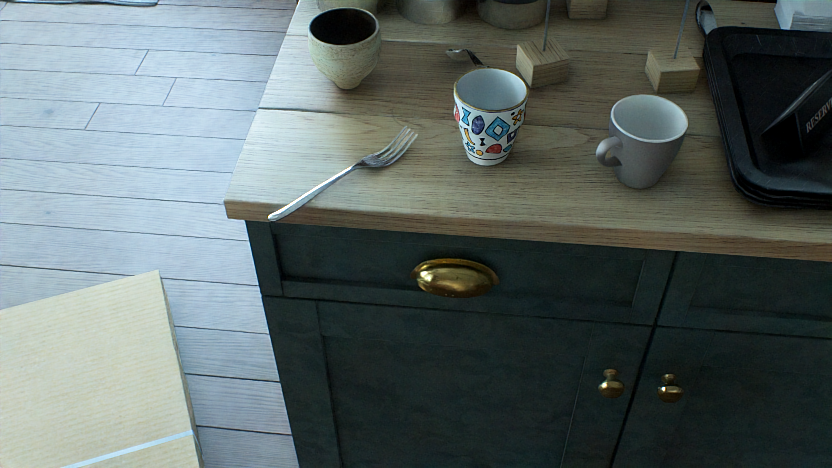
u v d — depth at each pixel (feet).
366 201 3.047
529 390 3.835
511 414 3.991
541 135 3.288
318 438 4.290
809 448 3.943
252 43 8.954
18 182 7.507
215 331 6.352
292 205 3.024
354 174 3.146
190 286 6.659
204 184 7.460
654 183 3.071
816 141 3.114
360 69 3.342
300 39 3.757
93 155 7.747
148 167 7.628
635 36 3.751
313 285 3.425
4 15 9.421
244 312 6.476
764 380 3.602
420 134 3.299
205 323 6.407
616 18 3.852
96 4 9.540
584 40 3.731
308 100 3.454
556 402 3.881
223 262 6.827
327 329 3.625
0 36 9.131
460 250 3.223
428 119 3.363
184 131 7.967
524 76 3.524
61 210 7.257
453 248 3.219
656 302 3.276
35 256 6.890
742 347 3.418
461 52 3.480
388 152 3.216
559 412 3.937
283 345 3.743
